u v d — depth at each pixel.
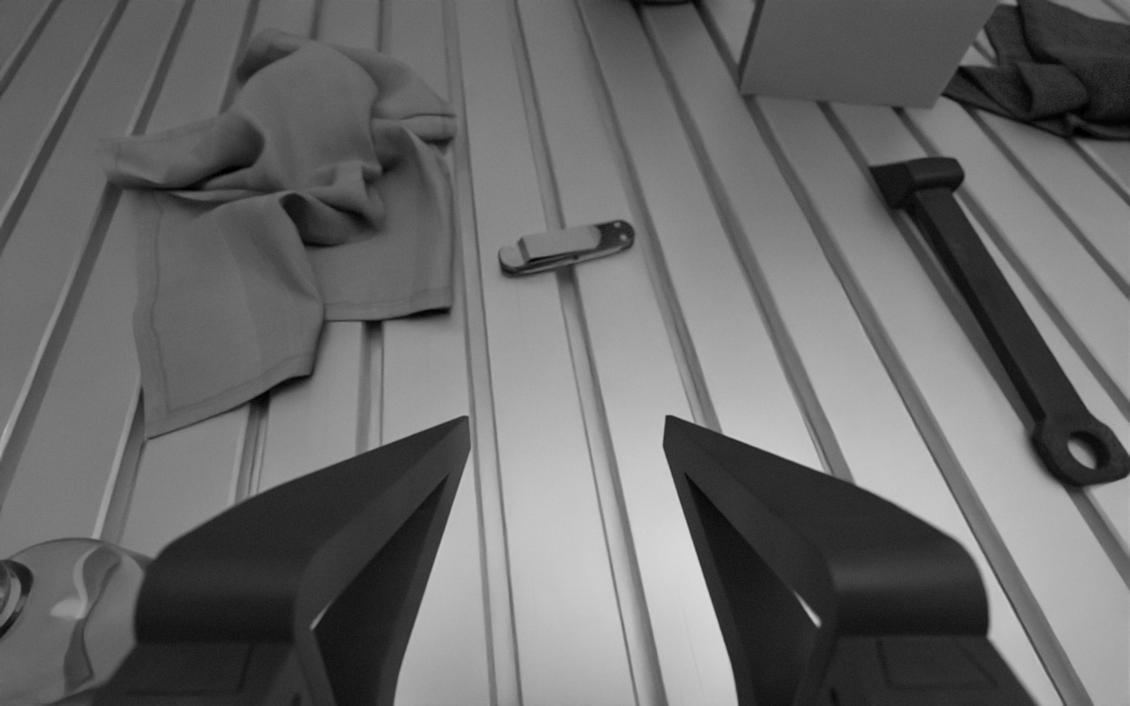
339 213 0.277
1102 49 0.406
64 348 0.256
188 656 0.065
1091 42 0.408
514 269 0.279
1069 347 0.269
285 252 0.255
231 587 0.067
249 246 0.269
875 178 0.327
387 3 0.448
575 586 0.207
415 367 0.255
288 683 0.066
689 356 0.269
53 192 0.309
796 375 0.266
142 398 0.247
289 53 0.327
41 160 0.329
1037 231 0.311
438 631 0.198
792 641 0.099
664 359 0.260
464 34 0.404
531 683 0.190
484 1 0.430
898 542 0.073
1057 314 0.284
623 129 0.350
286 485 0.091
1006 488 0.231
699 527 0.119
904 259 0.297
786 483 0.094
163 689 0.062
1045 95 0.351
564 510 0.222
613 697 0.188
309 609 0.070
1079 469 0.229
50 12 0.415
